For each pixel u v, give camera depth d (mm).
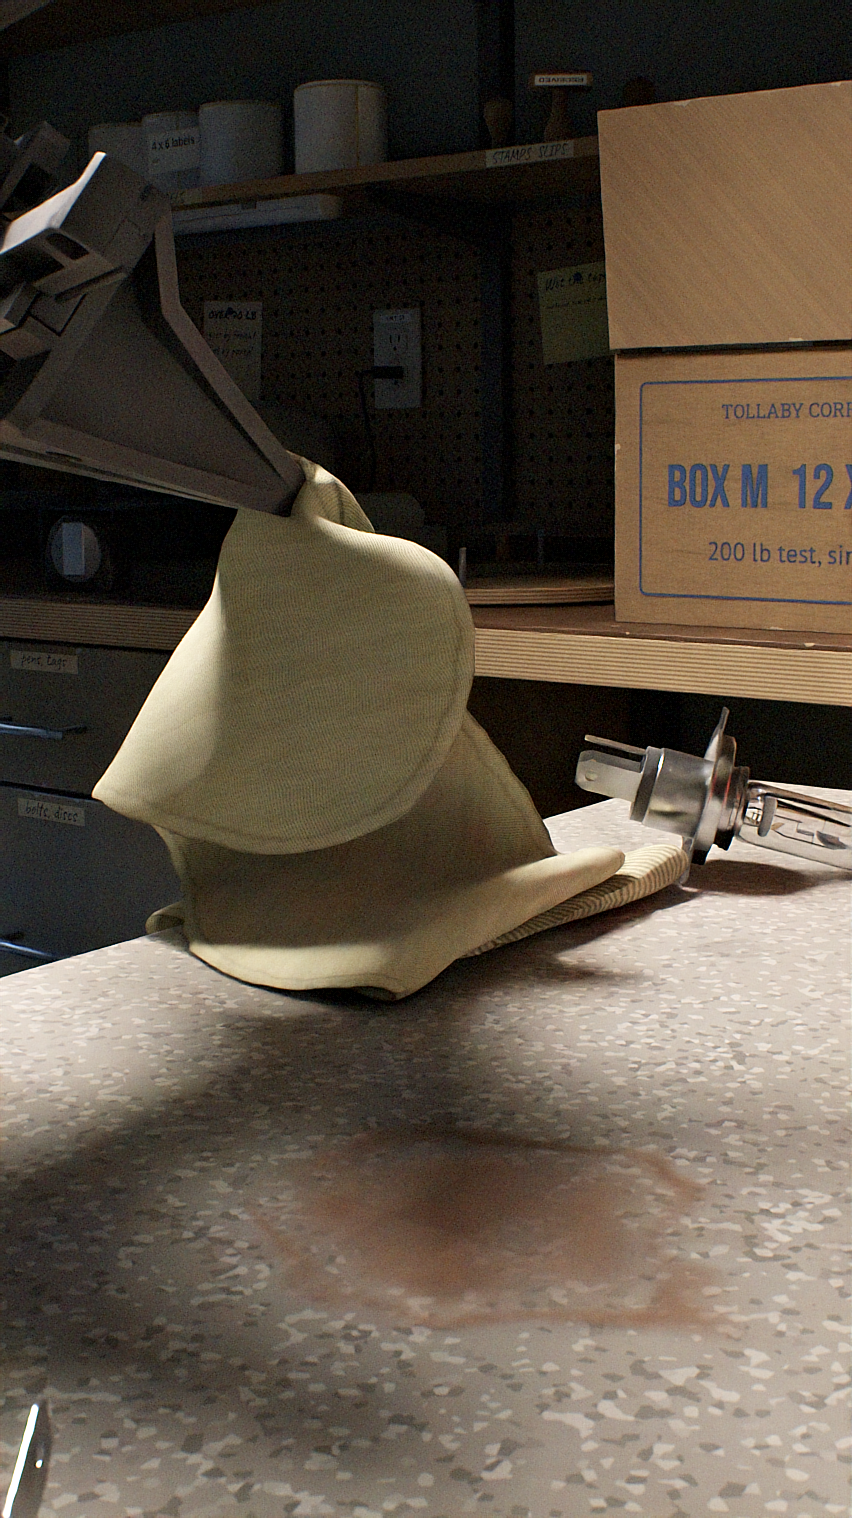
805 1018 397
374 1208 301
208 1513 217
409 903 452
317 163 1993
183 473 432
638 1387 244
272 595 444
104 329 422
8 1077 367
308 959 430
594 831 586
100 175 344
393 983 404
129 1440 233
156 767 462
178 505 2089
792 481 1233
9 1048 385
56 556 1657
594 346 2030
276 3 2292
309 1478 224
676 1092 354
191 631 464
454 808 515
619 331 1285
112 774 475
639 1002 410
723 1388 243
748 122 1193
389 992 412
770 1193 306
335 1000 415
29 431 398
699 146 1217
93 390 423
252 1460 228
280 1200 306
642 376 1288
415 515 1865
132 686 1597
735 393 1248
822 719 1971
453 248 2128
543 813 1912
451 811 516
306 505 452
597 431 2044
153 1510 217
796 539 1238
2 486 2643
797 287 1201
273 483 452
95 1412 240
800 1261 280
